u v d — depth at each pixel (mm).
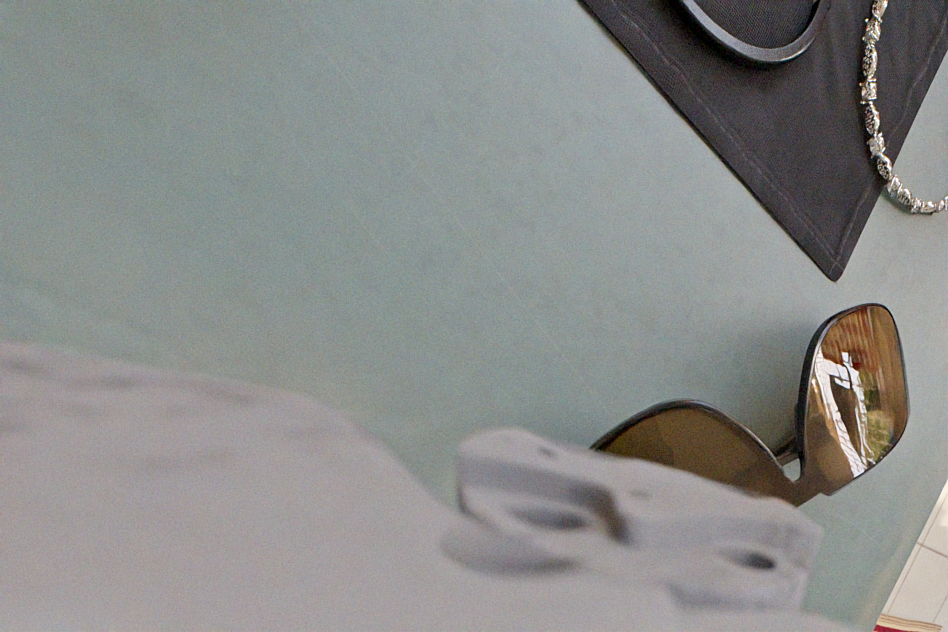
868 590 269
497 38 107
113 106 87
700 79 129
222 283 102
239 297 104
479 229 120
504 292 127
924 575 1674
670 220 140
